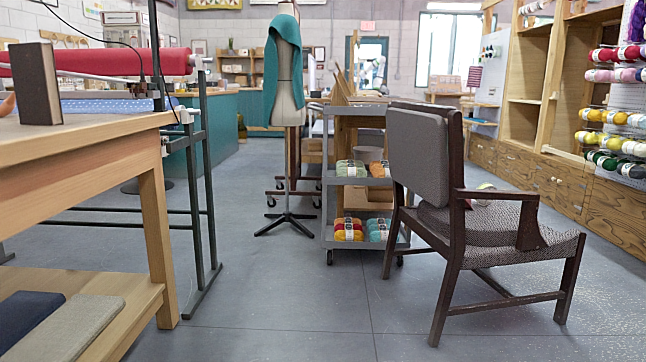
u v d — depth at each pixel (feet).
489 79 14.544
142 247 7.372
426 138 4.345
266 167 14.588
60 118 2.926
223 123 15.643
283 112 7.376
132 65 5.381
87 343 3.450
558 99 10.737
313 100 11.701
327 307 5.495
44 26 14.143
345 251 7.363
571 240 4.661
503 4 25.952
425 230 5.114
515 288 6.032
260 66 27.729
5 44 12.284
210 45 27.441
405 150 5.014
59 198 2.773
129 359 4.340
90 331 3.532
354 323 5.128
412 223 5.511
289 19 6.928
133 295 4.428
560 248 4.654
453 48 27.240
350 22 26.683
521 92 13.007
